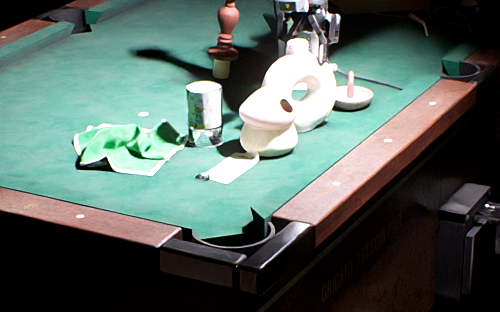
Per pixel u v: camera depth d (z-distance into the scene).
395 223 2.681
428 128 2.693
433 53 3.278
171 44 3.397
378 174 2.488
